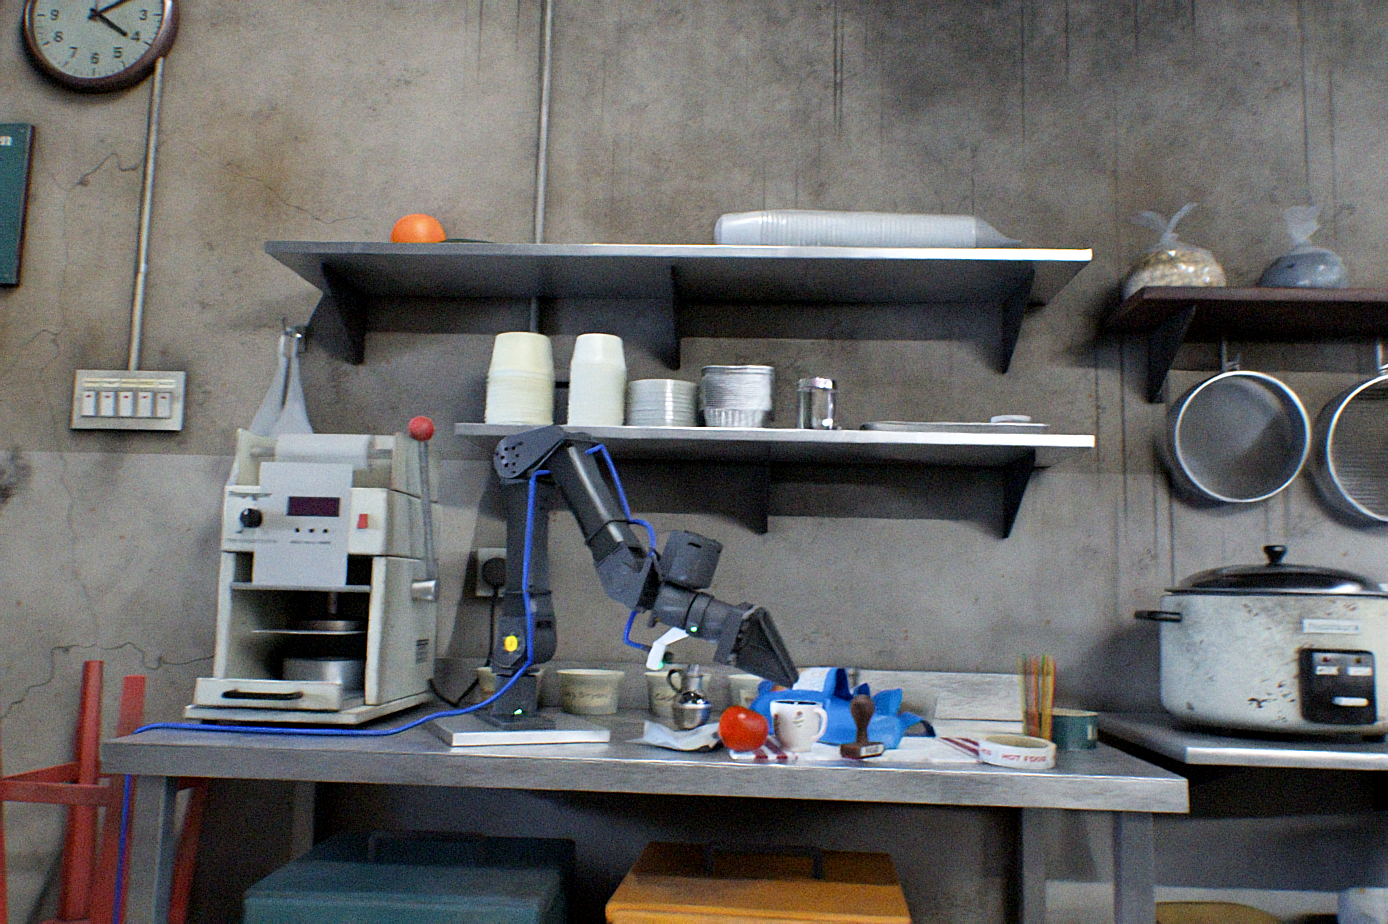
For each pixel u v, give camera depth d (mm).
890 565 2012
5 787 1728
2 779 1759
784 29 2142
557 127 2141
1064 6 2119
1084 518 2004
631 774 1385
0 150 2173
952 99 2108
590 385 1859
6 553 2098
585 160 2131
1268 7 2098
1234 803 1934
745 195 2107
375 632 1653
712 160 2118
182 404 2100
